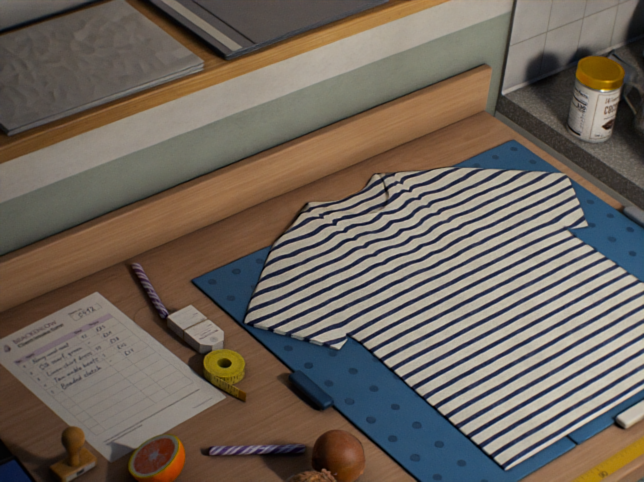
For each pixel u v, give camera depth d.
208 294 2.603
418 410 2.439
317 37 2.349
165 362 2.478
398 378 2.490
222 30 2.310
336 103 2.835
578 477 2.365
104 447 2.329
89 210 2.577
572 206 2.862
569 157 3.039
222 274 2.643
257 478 2.311
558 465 2.382
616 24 3.260
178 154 2.644
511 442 2.396
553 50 3.162
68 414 2.374
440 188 2.869
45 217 2.521
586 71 2.966
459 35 2.962
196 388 2.441
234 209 2.767
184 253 2.684
